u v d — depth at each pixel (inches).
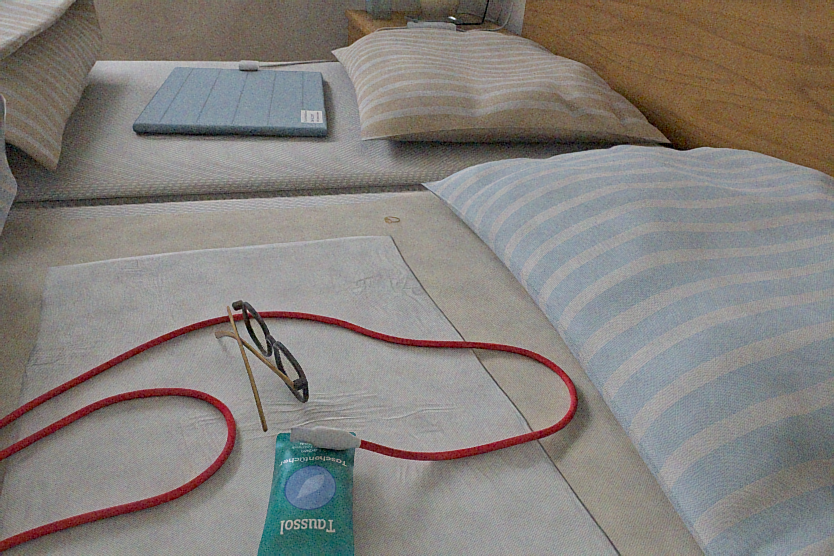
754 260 21.93
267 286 26.17
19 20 39.48
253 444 18.69
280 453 17.61
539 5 64.68
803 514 15.07
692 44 44.87
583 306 21.40
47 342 22.22
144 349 21.93
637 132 43.02
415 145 42.87
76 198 33.41
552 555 16.06
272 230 30.69
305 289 26.16
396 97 41.91
